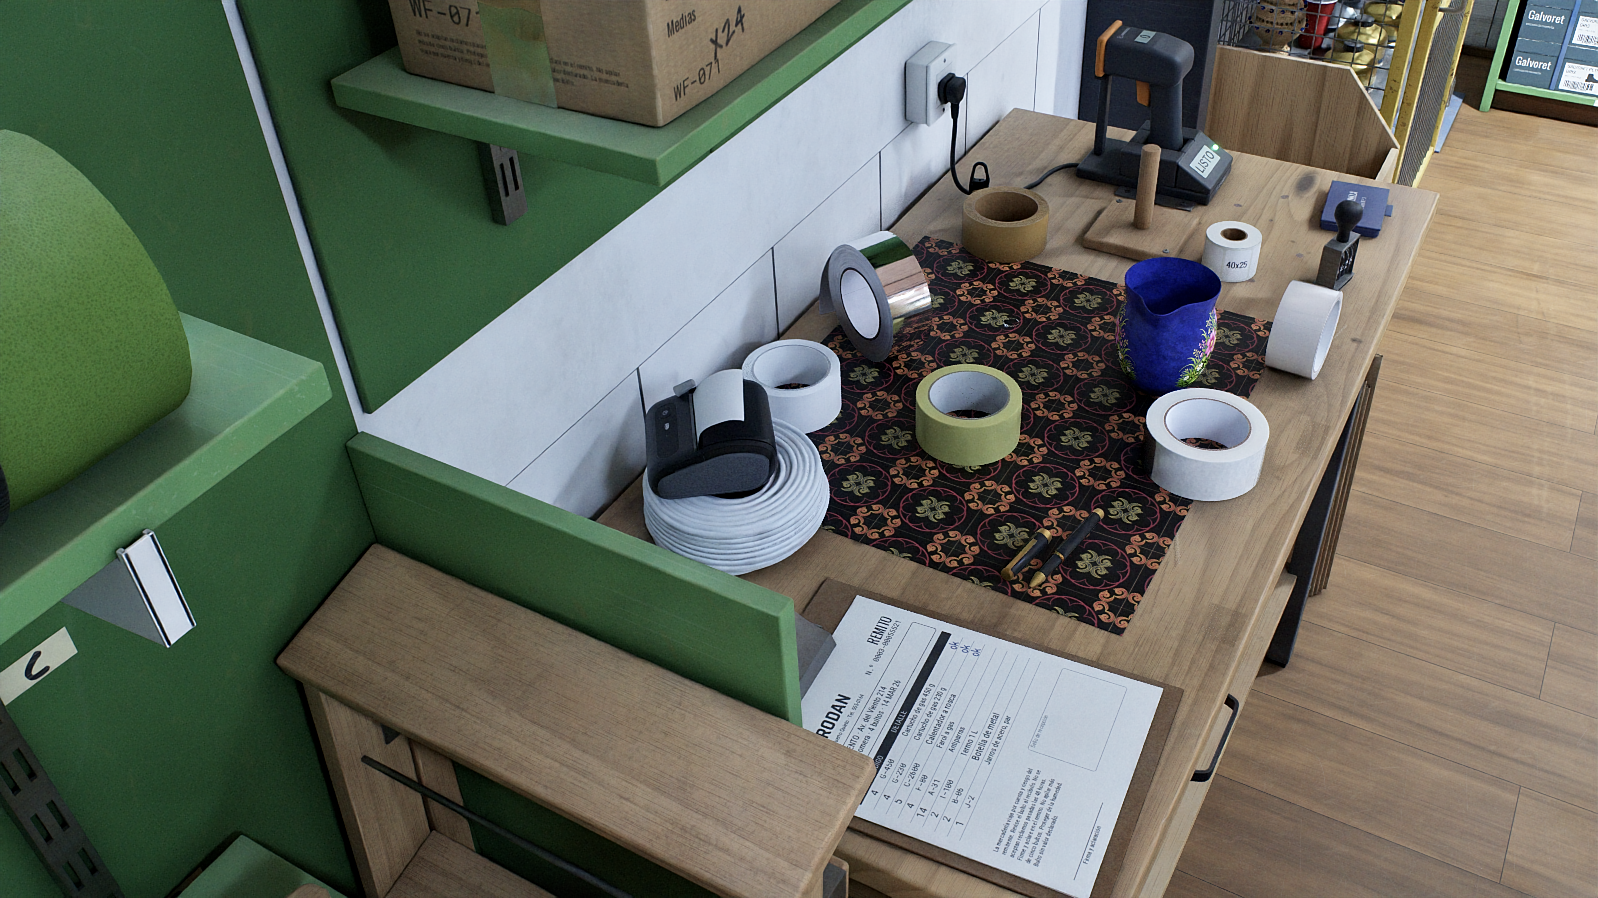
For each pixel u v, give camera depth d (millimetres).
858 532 1255
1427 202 1680
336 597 993
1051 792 1015
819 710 1087
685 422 1218
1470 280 3088
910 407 1399
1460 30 3191
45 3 692
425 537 989
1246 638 1135
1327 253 1505
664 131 774
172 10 756
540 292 1141
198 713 925
